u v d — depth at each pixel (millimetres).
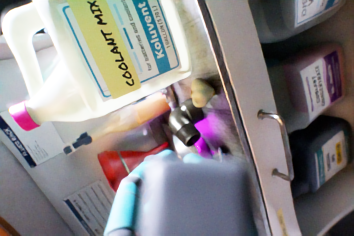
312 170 521
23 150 484
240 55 286
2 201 383
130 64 273
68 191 548
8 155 457
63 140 527
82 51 243
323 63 478
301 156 527
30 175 500
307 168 525
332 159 557
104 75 260
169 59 299
